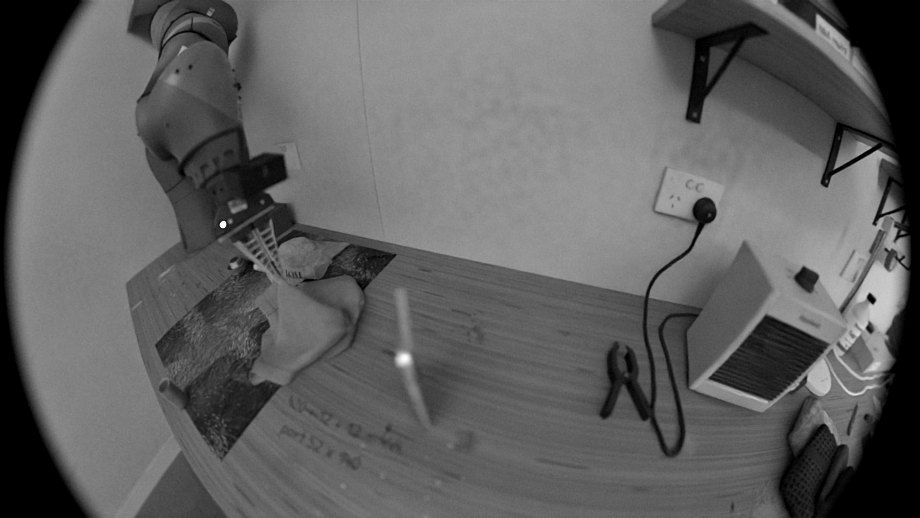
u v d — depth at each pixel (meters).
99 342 0.293
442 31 0.298
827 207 0.139
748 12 0.059
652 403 0.241
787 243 0.221
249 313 0.386
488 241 0.483
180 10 0.154
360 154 0.477
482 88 0.334
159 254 0.562
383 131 0.431
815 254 0.184
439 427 0.255
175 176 0.462
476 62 0.313
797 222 0.194
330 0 0.299
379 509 0.173
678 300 0.386
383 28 0.317
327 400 0.274
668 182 0.292
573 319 0.382
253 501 0.146
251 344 0.330
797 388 0.148
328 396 0.279
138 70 0.281
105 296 0.338
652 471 0.175
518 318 0.391
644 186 0.319
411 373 0.166
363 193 0.530
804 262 0.206
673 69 0.212
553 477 0.198
